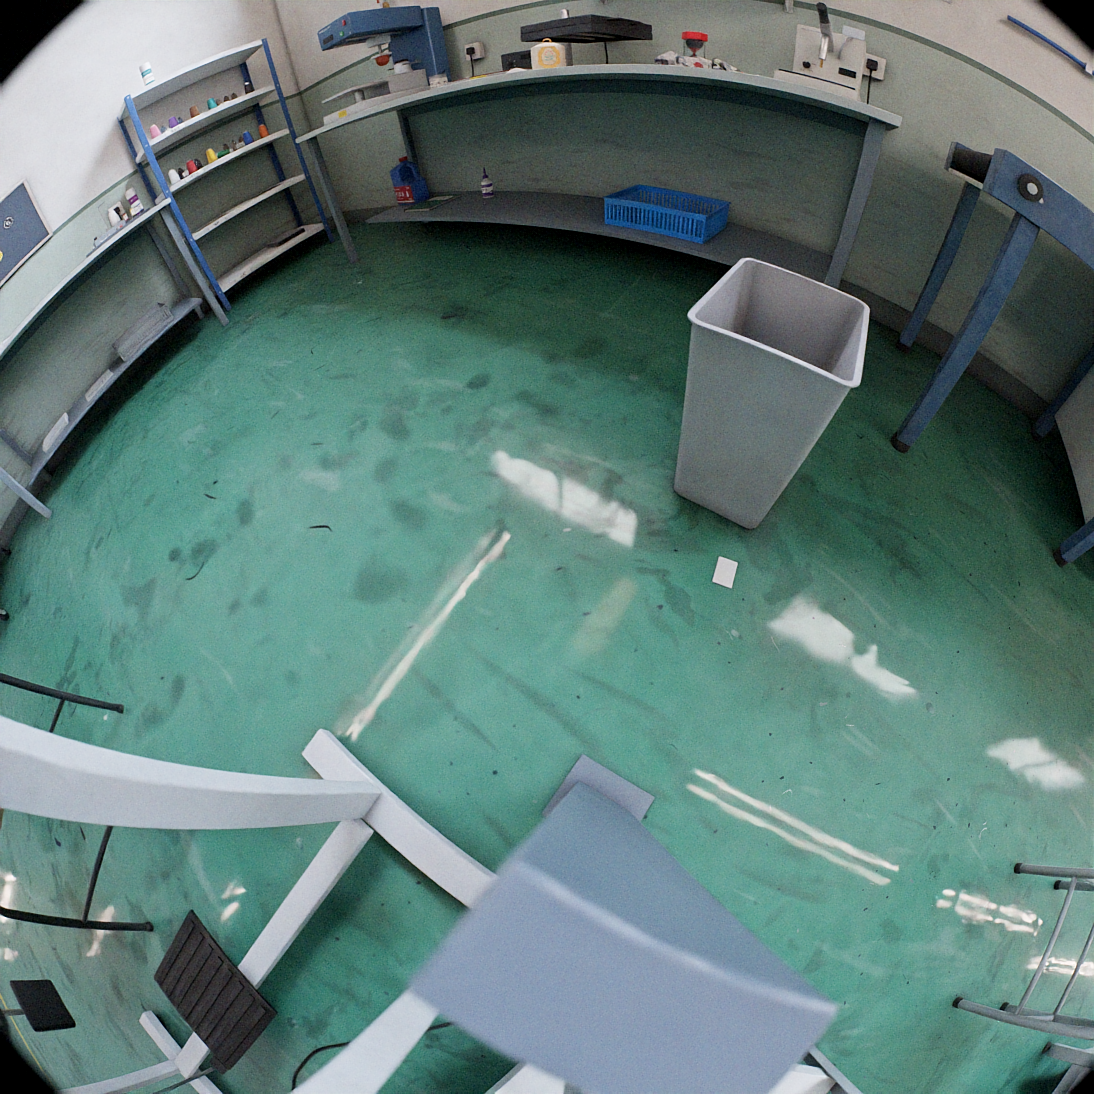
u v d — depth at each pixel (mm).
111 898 431
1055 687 554
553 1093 268
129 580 888
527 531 858
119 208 950
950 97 378
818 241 1161
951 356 634
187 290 1668
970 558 747
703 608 753
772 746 622
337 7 727
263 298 1775
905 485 859
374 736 674
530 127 1306
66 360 1178
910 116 539
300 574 847
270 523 928
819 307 619
